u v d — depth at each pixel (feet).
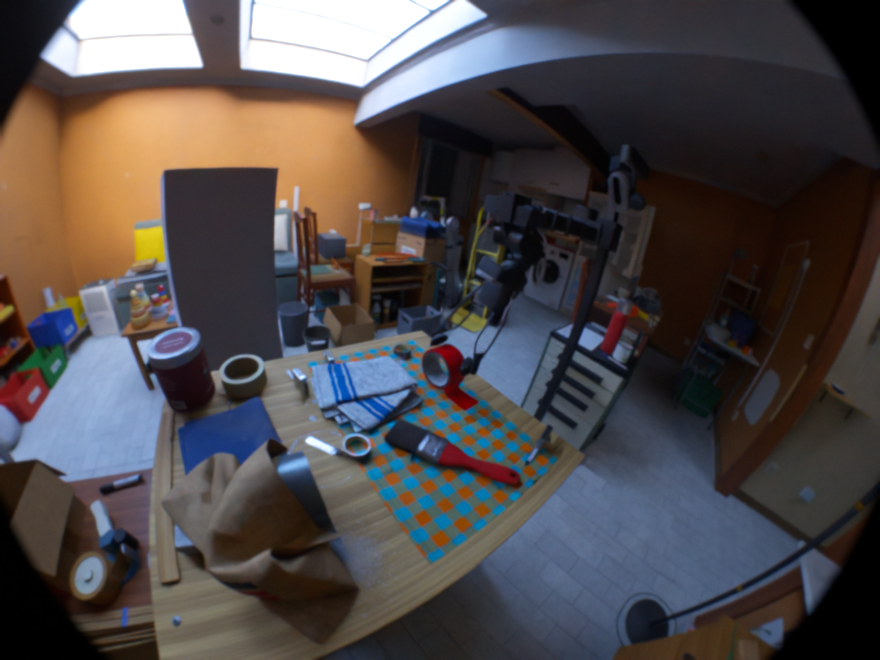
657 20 1.330
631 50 1.816
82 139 2.414
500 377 6.322
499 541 0.868
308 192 9.071
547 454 1.360
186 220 1.872
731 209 5.799
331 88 7.243
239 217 2.421
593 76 2.794
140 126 3.764
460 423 1.538
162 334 1.041
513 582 2.122
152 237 5.121
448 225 8.103
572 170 9.609
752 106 1.434
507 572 2.254
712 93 1.810
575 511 3.087
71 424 1.672
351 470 1.113
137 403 2.875
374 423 1.384
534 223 1.483
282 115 6.919
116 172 3.838
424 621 1.640
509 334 8.594
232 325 2.795
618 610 1.541
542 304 12.161
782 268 3.489
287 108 6.883
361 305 7.297
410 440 1.303
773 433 2.113
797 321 2.371
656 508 2.908
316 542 0.682
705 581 1.448
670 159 6.611
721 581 1.323
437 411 1.607
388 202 11.455
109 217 4.226
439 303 10.059
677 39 1.291
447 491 1.096
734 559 1.527
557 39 2.516
